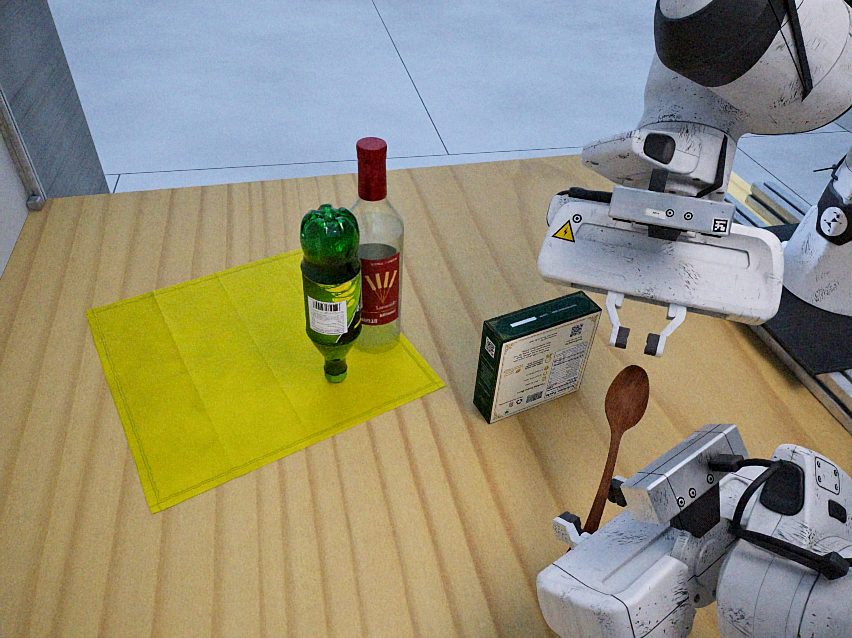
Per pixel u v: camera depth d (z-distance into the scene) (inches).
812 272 32.62
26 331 31.91
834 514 14.33
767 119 19.55
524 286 36.25
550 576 16.41
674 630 15.33
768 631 13.25
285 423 27.99
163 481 25.50
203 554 23.24
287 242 38.75
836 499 14.66
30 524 23.90
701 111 20.63
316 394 29.36
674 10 17.16
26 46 54.15
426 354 31.70
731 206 18.42
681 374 31.28
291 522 24.36
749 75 17.50
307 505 24.95
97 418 27.86
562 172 47.01
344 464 26.49
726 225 18.50
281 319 33.27
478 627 21.60
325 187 44.04
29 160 39.49
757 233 20.16
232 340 31.91
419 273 36.83
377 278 28.29
